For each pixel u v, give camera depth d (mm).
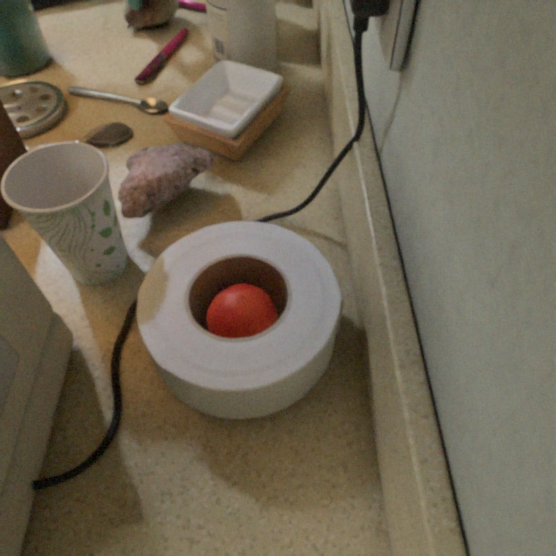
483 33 202
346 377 394
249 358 345
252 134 539
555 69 151
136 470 352
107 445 357
